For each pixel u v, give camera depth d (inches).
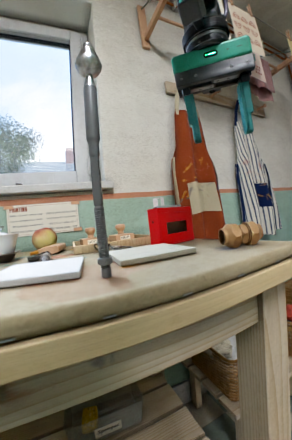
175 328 6.46
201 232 33.28
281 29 52.19
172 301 6.87
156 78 37.21
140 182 33.74
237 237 11.00
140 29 36.35
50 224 27.43
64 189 27.69
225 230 11.46
